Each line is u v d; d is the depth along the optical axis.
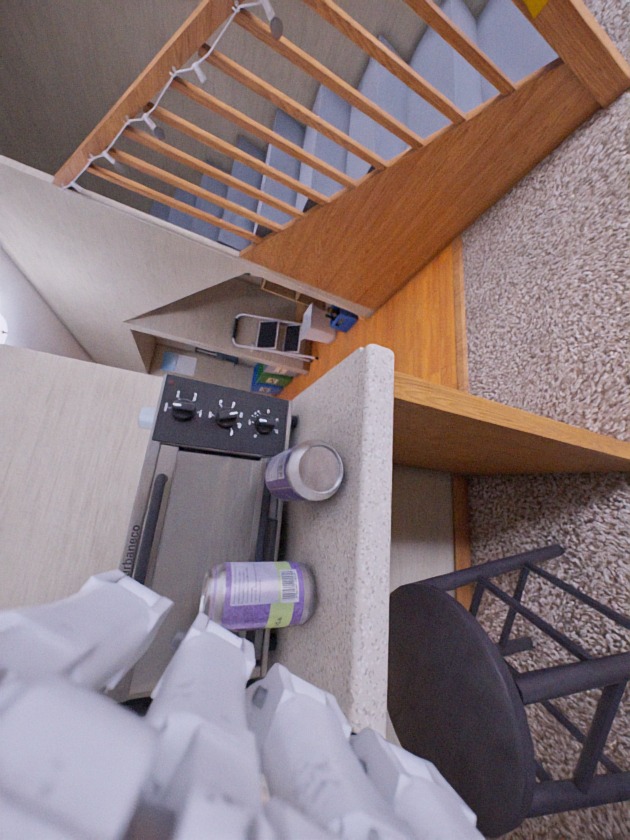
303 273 1.793
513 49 1.094
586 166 0.960
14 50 1.561
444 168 1.163
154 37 1.469
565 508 0.850
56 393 0.667
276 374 3.722
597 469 0.756
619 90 0.892
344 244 1.559
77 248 1.758
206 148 1.937
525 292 1.079
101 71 1.612
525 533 0.937
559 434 0.502
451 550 1.073
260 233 1.583
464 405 0.412
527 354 1.032
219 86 1.629
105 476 0.677
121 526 0.672
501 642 0.794
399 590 0.579
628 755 0.660
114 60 1.564
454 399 0.405
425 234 1.457
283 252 1.648
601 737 0.459
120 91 1.688
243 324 3.036
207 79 1.605
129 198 2.336
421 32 1.377
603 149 0.922
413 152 1.121
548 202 1.058
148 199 2.330
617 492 0.753
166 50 0.908
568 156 1.020
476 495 1.118
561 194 1.019
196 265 1.808
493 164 1.135
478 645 0.418
